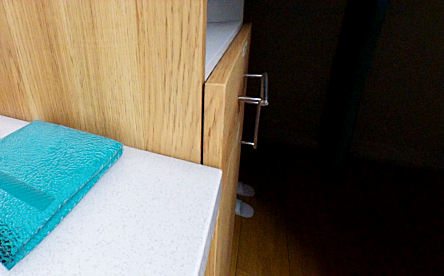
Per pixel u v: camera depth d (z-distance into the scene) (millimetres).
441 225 997
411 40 1152
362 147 1391
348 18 1151
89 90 287
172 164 241
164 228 174
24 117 391
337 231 1025
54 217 184
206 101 214
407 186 1199
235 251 996
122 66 248
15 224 170
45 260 161
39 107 357
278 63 1481
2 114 429
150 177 227
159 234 169
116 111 276
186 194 201
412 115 1242
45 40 298
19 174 223
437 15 1083
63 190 197
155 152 266
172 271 145
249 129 1704
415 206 1092
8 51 349
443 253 898
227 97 222
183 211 186
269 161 1494
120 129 282
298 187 1274
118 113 275
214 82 208
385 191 1186
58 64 301
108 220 186
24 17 304
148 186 216
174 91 226
